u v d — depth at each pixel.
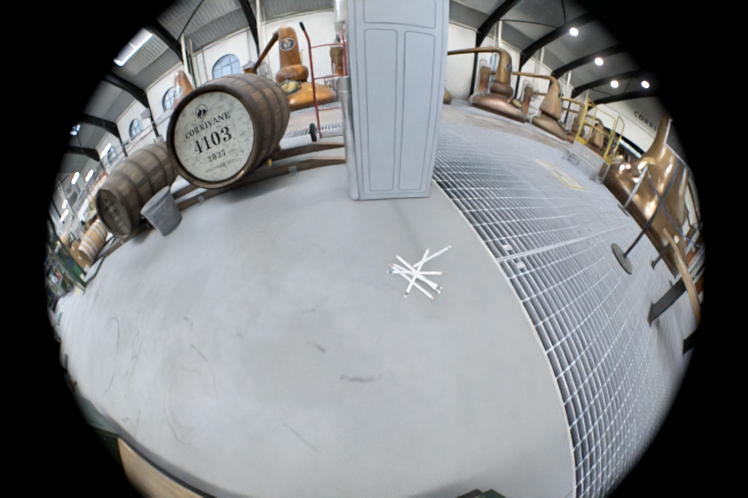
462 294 0.568
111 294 0.502
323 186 0.984
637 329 0.329
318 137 1.673
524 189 1.036
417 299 0.564
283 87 3.427
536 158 1.657
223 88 0.448
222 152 0.715
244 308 0.542
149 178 0.745
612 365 0.304
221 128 0.617
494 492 0.144
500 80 4.283
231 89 0.471
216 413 0.321
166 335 0.440
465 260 0.652
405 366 0.445
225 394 0.364
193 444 0.228
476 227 0.794
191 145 0.600
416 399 0.391
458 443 0.307
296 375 0.426
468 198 0.908
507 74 3.928
